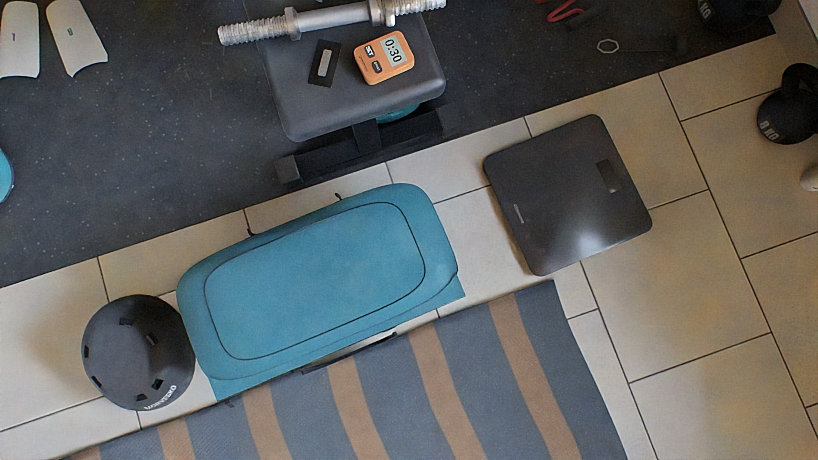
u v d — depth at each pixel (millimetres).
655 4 1403
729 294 1295
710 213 1325
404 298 1040
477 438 1237
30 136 1347
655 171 1341
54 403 1255
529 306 1277
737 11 1285
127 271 1302
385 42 891
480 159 1345
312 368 1170
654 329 1282
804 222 1322
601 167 1317
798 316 1287
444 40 1387
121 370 1128
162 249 1310
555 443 1234
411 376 1252
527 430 1239
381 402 1245
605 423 1236
